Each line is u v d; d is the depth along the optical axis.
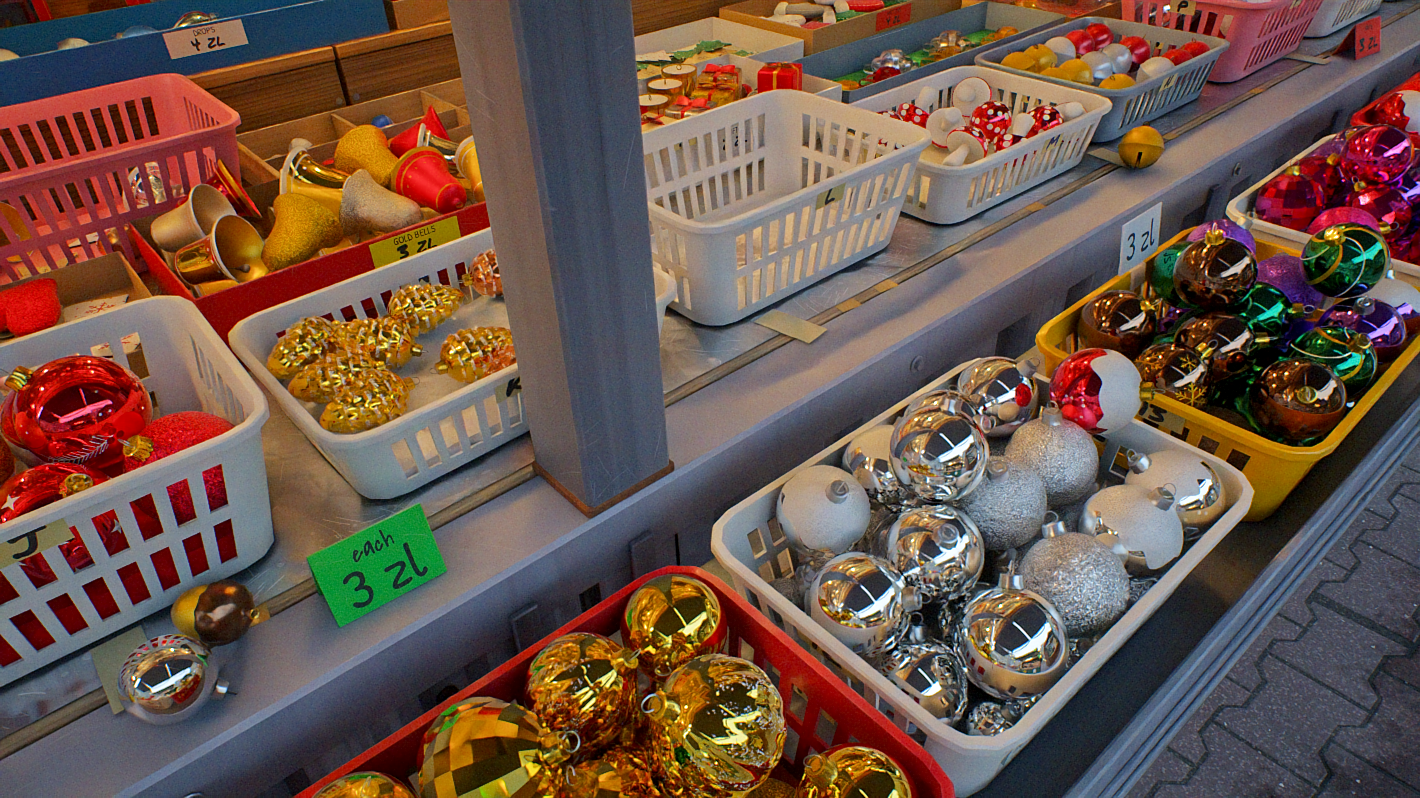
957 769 0.399
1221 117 1.003
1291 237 0.719
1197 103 1.038
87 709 0.433
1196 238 0.696
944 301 0.708
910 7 1.294
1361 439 0.627
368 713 0.471
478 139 0.434
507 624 0.512
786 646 0.412
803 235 0.795
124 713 0.430
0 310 0.682
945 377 0.576
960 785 0.415
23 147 0.843
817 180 0.901
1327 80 1.089
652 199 0.776
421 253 0.669
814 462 0.514
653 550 0.563
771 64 1.002
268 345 0.612
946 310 0.697
